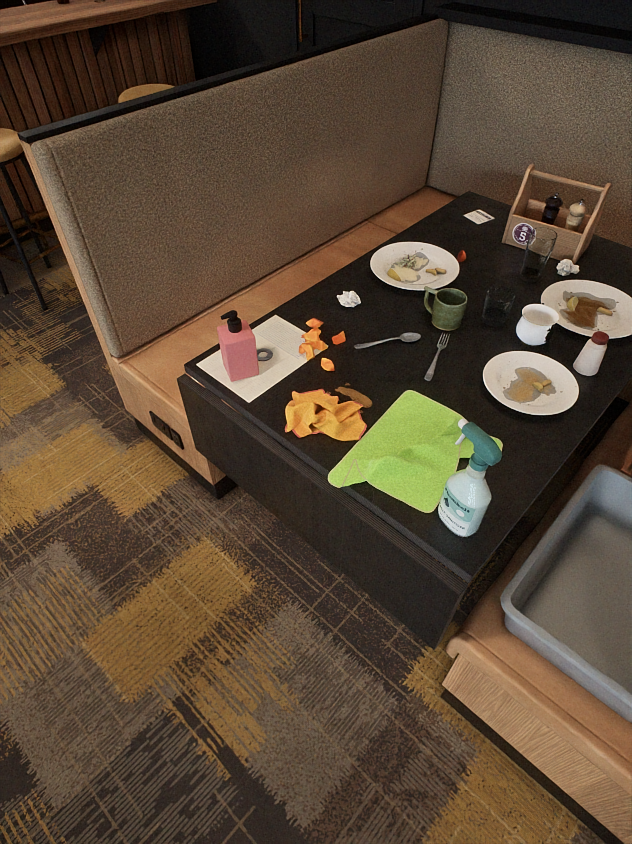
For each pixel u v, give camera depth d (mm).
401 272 1681
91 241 1552
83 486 2049
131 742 1469
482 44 2210
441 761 1434
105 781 1409
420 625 1207
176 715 1513
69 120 1422
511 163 2390
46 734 1483
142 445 2185
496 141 2382
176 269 1831
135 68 3251
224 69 3438
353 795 1385
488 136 2395
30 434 2230
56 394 2389
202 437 1532
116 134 1458
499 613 1262
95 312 1741
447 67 2354
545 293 1570
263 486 1410
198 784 1403
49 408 2330
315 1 2739
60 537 1900
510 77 2202
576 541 1382
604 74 1980
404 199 2691
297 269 2264
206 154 1689
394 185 2534
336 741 1467
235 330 1275
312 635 1662
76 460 2135
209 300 2034
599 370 1381
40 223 3318
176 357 1889
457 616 1699
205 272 1937
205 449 1574
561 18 2064
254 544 1877
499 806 1367
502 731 1345
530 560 1198
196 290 1952
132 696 1547
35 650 1637
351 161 2215
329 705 1528
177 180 1659
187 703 1534
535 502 1987
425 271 1682
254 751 1452
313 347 1432
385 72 2096
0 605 1733
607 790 1137
